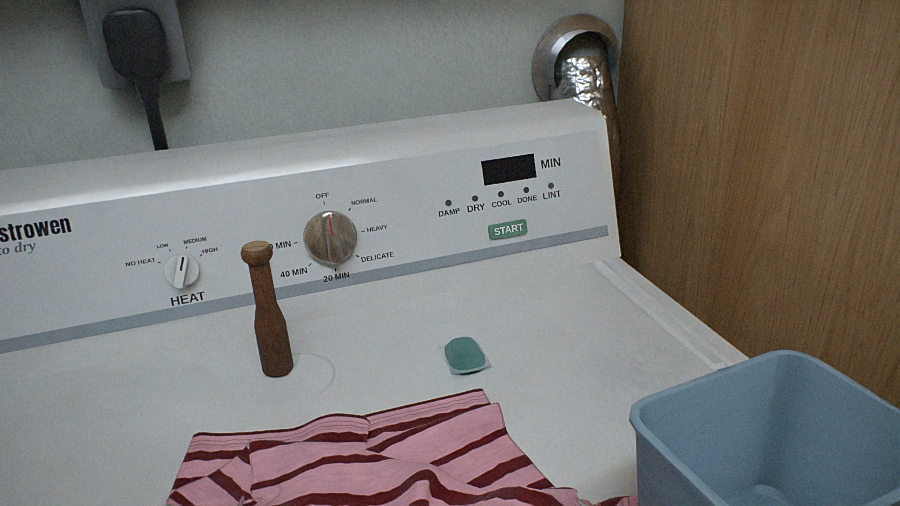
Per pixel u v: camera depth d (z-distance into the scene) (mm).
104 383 662
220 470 545
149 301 701
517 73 993
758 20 763
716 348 680
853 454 444
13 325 666
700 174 907
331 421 577
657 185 1005
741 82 805
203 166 715
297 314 749
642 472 426
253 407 622
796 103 733
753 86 788
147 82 762
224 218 717
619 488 520
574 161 836
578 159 837
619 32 1021
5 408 633
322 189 745
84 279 681
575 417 595
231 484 531
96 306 687
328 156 748
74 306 681
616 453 553
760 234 820
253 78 872
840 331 732
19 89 790
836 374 448
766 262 819
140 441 586
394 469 525
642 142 1022
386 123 835
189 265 700
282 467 536
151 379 666
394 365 673
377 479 522
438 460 550
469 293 796
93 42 756
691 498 381
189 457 562
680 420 449
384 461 531
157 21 739
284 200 734
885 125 638
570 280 816
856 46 653
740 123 819
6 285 661
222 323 726
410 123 831
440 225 790
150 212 694
